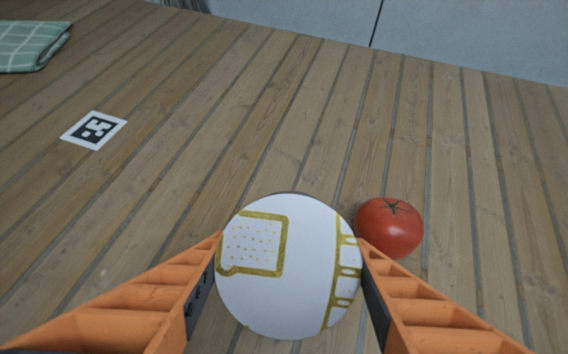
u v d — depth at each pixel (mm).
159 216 295
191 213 299
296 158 351
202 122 382
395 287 101
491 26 505
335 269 110
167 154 345
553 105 440
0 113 375
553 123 414
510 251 289
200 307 97
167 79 435
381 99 429
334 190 325
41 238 275
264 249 110
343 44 522
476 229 302
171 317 77
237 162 343
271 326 111
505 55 532
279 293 111
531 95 453
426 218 308
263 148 358
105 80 427
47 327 72
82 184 314
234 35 524
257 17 640
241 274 111
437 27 535
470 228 303
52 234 278
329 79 454
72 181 316
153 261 266
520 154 373
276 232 110
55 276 254
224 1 637
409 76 469
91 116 379
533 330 245
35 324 231
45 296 244
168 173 328
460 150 372
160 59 466
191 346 227
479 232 300
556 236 302
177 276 102
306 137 374
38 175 319
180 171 331
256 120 389
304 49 505
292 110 405
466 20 511
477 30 517
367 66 482
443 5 505
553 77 533
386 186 331
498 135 393
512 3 471
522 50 517
